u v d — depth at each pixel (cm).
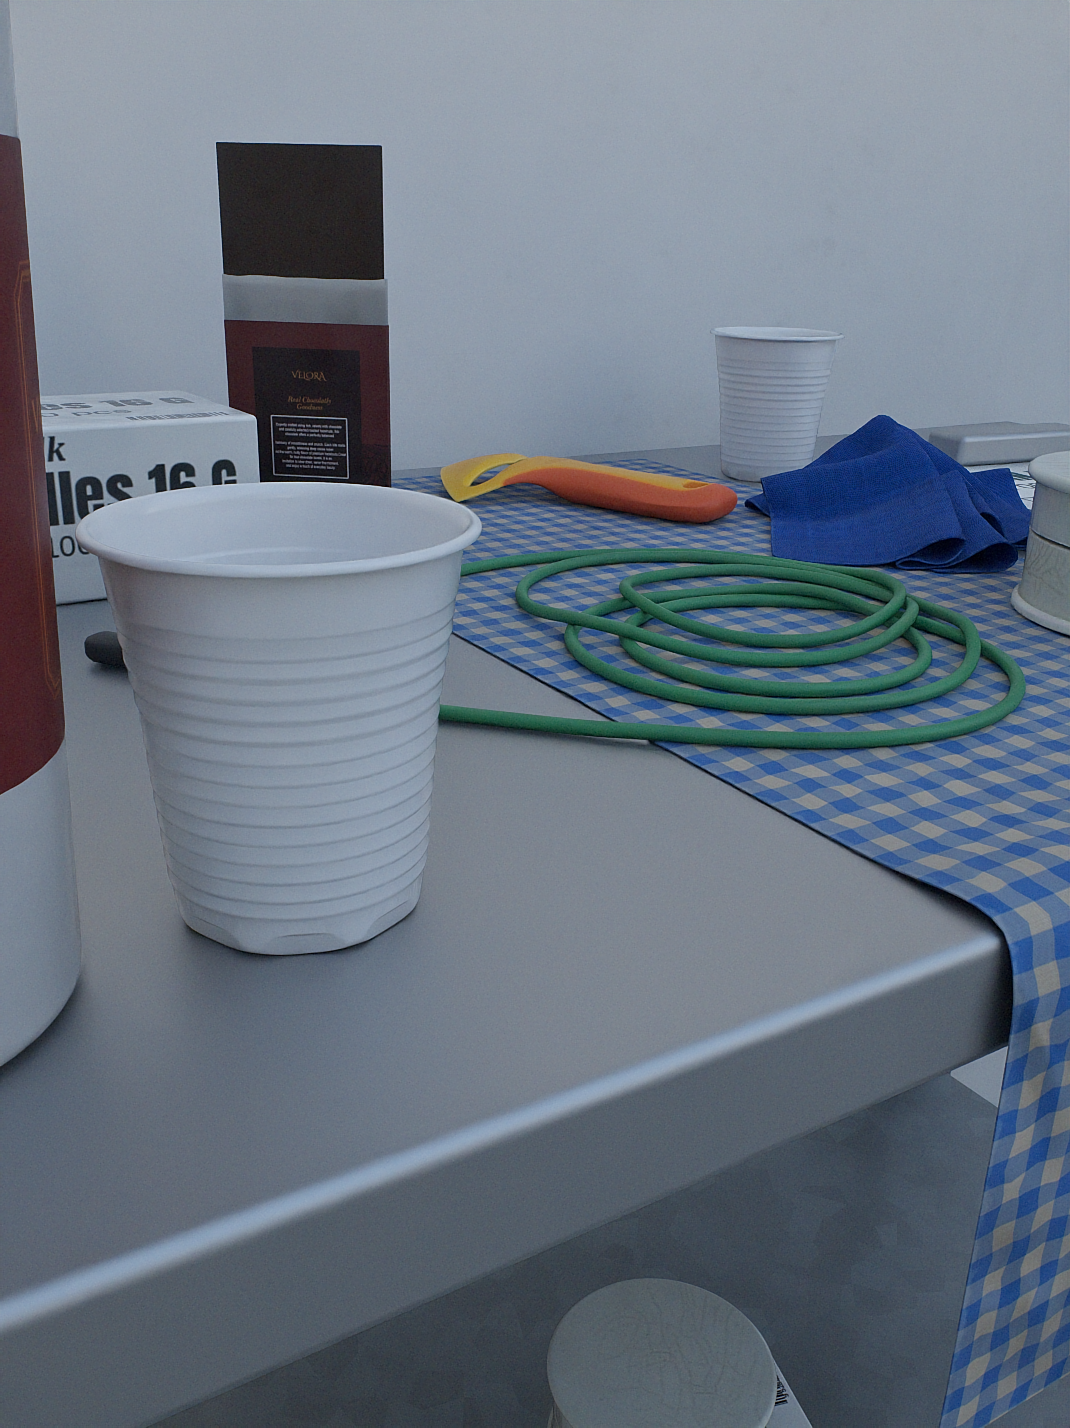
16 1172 18.1
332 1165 18.4
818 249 81.2
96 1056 20.7
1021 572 51.5
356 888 23.2
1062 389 97.8
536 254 71.0
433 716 23.7
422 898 25.7
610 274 73.8
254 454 46.2
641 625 43.5
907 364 88.4
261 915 23.0
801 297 81.7
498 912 25.3
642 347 76.6
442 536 24.7
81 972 22.9
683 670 37.9
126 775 31.0
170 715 21.8
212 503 25.5
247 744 21.5
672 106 72.6
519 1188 19.9
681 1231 88.0
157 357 62.1
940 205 85.5
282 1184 18.0
